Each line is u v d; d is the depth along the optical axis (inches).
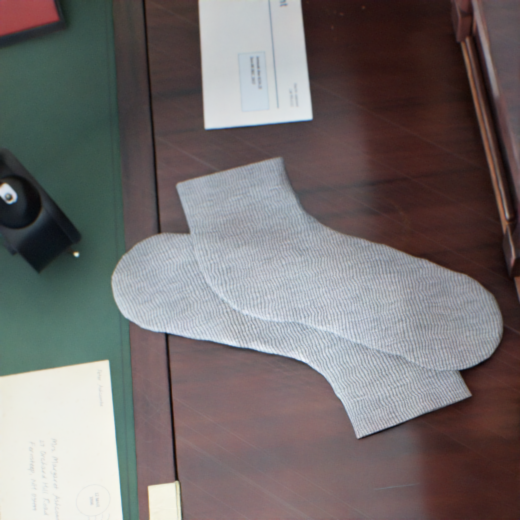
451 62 34.88
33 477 29.41
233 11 36.11
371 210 32.63
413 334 30.25
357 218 32.53
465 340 30.50
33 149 34.06
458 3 33.89
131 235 32.60
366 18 35.79
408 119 33.99
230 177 33.15
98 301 31.66
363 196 32.85
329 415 29.87
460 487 28.85
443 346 30.30
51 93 34.97
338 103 34.37
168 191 33.21
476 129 33.73
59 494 29.17
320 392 30.18
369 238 32.22
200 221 32.51
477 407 29.80
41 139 34.21
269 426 29.81
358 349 30.49
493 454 29.20
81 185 33.41
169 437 29.79
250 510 28.82
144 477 29.33
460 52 35.03
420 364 30.05
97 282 31.93
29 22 35.74
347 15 35.88
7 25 35.73
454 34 35.36
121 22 36.15
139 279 31.75
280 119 34.13
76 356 30.93
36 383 30.56
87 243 32.51
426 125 33.87
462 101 34.20
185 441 29.72
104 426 29.95
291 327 30.89
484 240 32.03
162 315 31.20
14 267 32.27
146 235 32.58
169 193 33.18
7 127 34.47
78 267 32.17
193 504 28.95
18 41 35.82
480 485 28.85
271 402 30.11
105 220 32.83
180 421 29.98
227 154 33.71
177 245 32.19
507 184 31.49
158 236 32.36
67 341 31.15
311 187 33.07
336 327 30.55
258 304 31.07
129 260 32.04
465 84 34.48
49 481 29.34
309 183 33.13
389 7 35.95
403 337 30.23
